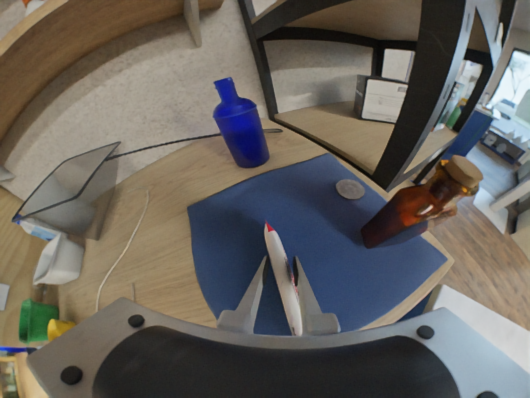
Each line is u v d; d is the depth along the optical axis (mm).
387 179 183
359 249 136
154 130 316
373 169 206
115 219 249
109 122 231
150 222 220
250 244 165
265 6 130
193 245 173
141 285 146
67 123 161
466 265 511
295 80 347
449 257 96
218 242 173
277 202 197
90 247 209
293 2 70
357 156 231
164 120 309
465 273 481
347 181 193
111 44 94
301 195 197
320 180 208
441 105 72
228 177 252
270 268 143
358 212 164
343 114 363
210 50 205
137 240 200
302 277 85
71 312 103
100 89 160
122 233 217
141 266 167
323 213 174
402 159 142
